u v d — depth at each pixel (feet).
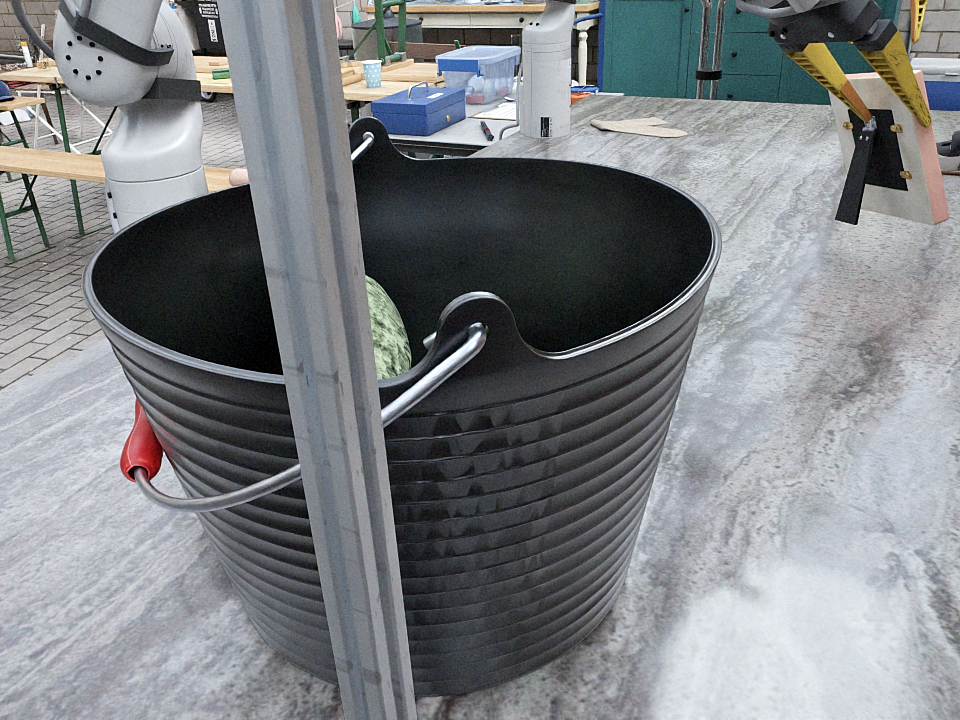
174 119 2.596
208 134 19.719
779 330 2.683
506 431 1.074
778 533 1.811
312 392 0.782
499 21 18.973
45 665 1.576
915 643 1.524
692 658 1.518
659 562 1.747
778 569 1.712
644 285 1.687
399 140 7.610
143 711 1.471
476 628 1.319
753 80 17.330
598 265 1.820
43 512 2.004
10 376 9.016
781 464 2.035
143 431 1.453
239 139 19.105
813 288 2.966
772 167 4.382
